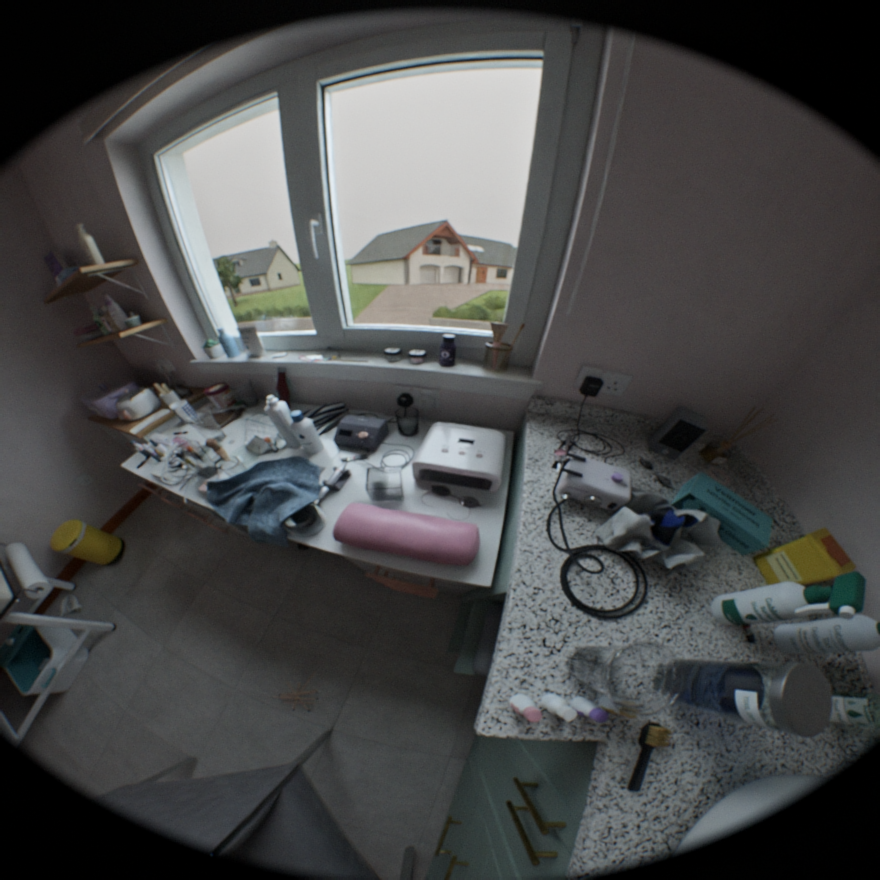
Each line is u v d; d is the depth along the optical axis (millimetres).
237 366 854
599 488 431
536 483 521
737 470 555
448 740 483
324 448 748
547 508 470
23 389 490
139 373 1061
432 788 311
